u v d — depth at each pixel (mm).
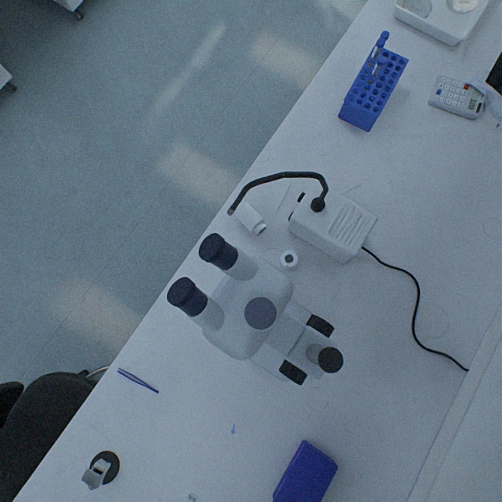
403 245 866
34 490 742
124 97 1976
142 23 2087
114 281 1744
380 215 883
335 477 750
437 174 909
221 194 1851
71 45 2048
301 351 566
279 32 2082
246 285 489
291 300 805
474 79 972
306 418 776
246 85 2000
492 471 277
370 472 753
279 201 889
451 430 288
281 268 850
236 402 782
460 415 289
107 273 1752
